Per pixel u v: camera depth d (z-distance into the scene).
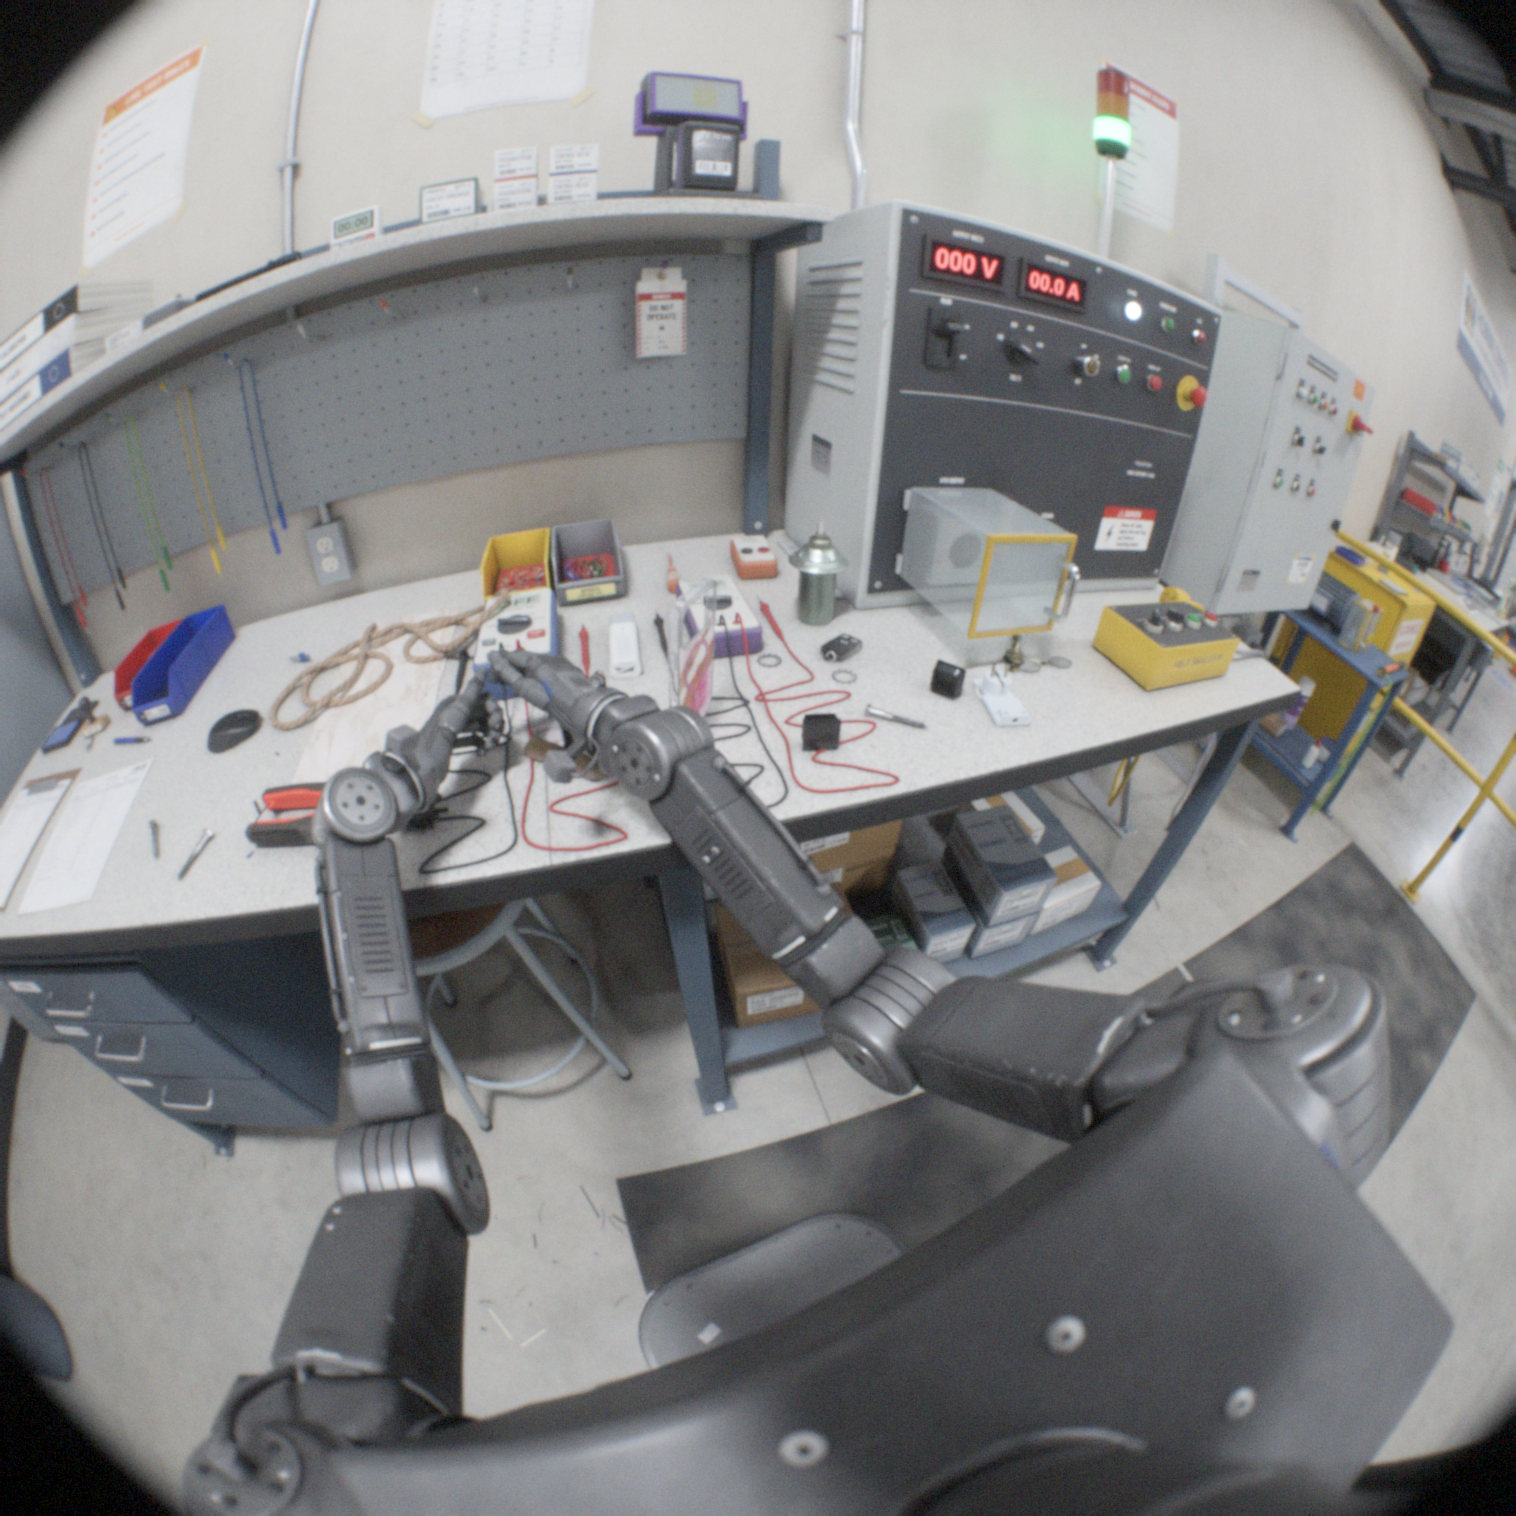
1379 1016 0.141
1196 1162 0.108
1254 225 0.944
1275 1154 0.104
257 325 0.600
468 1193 0.291
